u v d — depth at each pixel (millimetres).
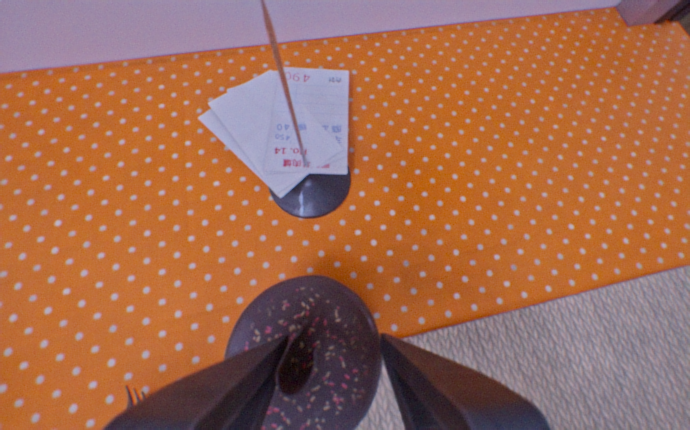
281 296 138
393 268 220
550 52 307
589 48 313
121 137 242
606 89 295
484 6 298
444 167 252
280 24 267
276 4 248
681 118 289
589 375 201
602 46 316
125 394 183
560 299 217
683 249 242
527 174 256
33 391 180
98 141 239
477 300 217
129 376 186
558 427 189
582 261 232
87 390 182
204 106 257
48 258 206
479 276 223
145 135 244
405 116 268
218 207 227
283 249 220
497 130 269
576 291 224
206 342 195
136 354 190
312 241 223
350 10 269
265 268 214
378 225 231
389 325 207
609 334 211
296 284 140
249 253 217
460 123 269
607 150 270
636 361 206
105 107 250
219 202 229
